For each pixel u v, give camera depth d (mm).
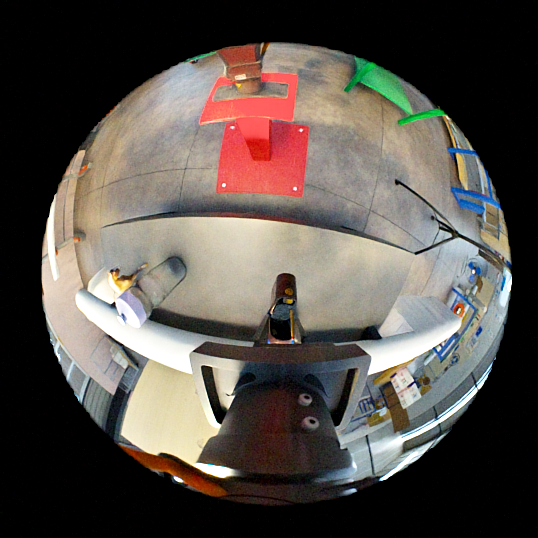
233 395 61
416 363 2599
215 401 68
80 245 709
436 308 605
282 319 180
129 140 384
